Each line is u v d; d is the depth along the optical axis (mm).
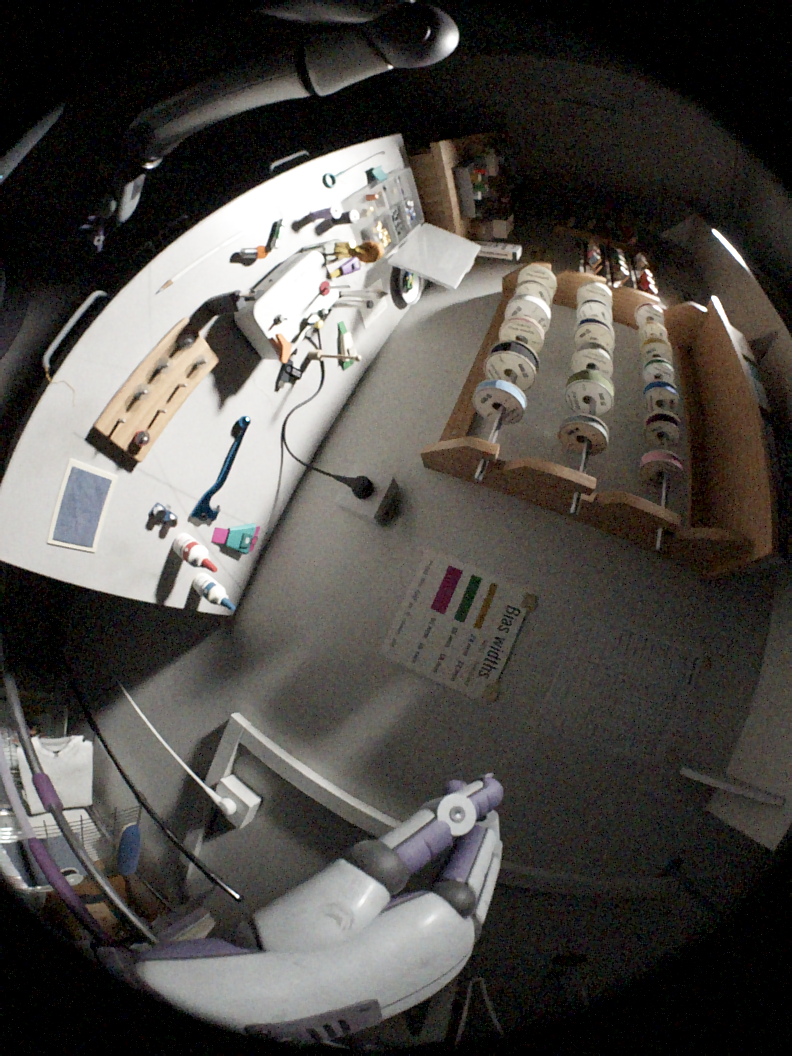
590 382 397
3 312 255
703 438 404
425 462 541
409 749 407
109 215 174
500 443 540
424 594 485
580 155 760
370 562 530
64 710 501
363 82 584
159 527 360
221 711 502
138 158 113
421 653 455
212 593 424
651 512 323
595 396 415
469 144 446
